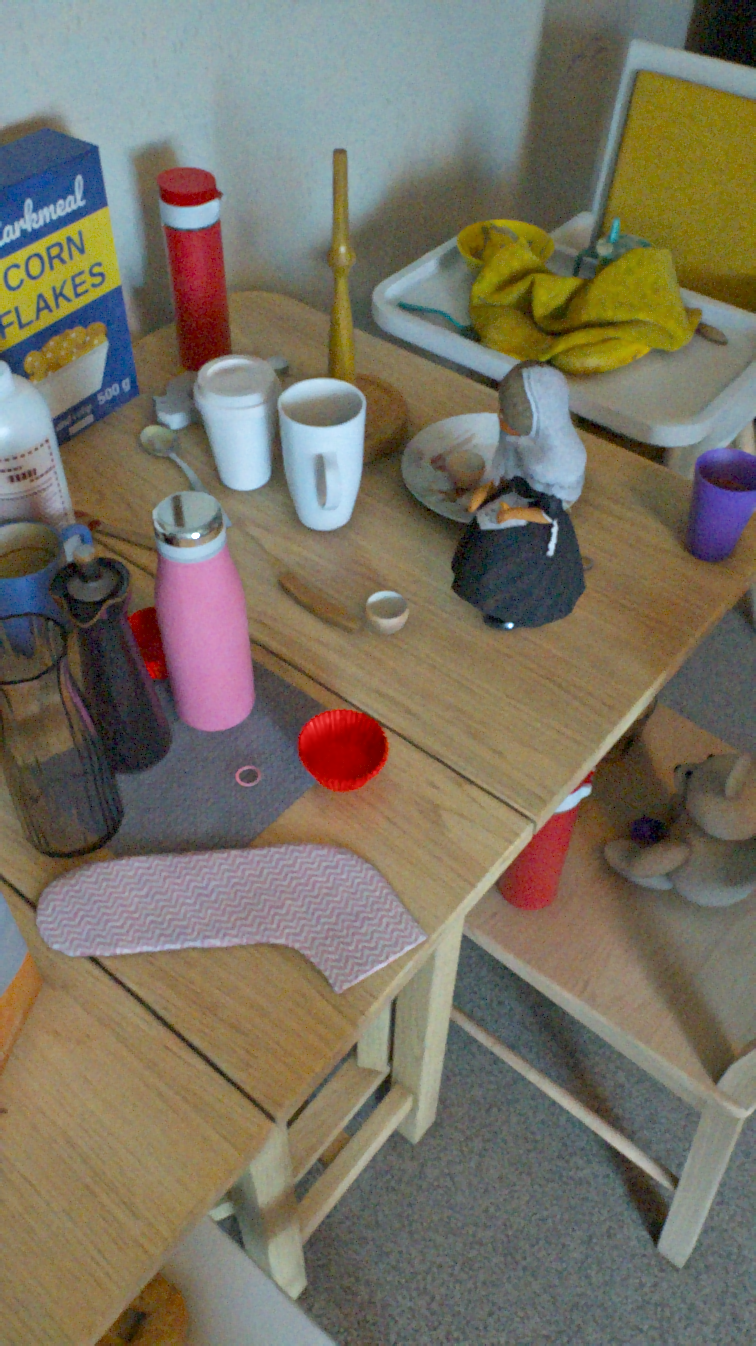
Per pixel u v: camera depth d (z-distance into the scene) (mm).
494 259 1377
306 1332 895
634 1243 1355
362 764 926
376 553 1111
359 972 792
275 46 1364
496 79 1759
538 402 886
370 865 853
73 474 1191
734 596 1080
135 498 1165
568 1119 1457
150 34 1215
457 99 1704
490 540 970
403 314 1375
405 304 1419
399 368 1345
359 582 1081
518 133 1883
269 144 1437
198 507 807
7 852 864
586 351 1296
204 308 1269
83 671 841
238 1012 777
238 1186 993
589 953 1129
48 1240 676
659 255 1325
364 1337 1283
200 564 812
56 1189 696
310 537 1126
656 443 1237
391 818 891
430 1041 1203
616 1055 1517
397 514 1154
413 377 1331
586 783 1020
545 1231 1363
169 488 1177
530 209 2037
